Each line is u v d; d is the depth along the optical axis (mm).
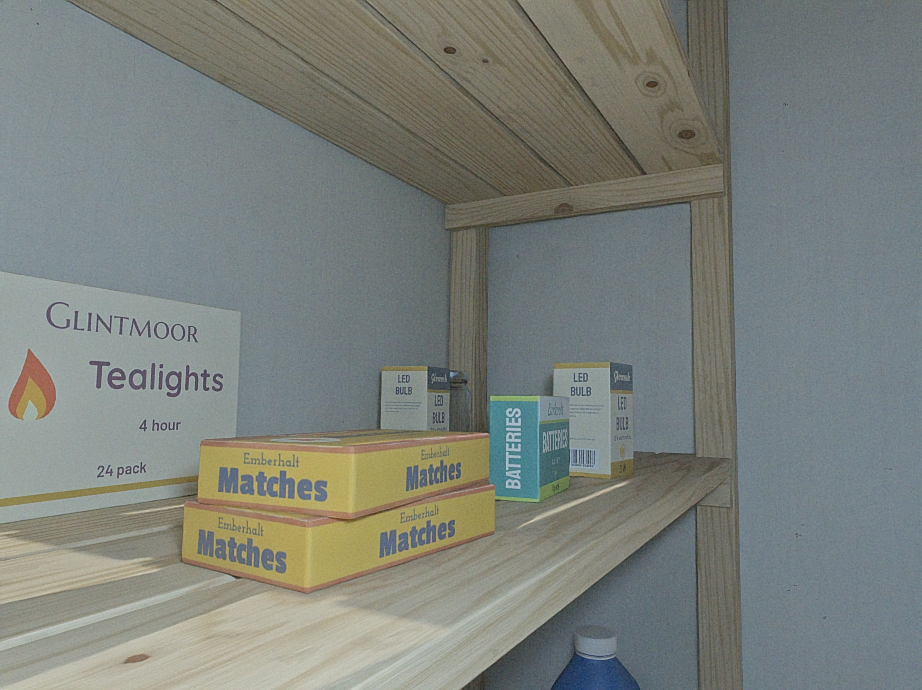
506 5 432
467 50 489
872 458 697
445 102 575
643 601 799
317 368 655
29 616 172
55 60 436
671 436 799
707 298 725
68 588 198
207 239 541
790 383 741
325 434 265
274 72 525
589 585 266
